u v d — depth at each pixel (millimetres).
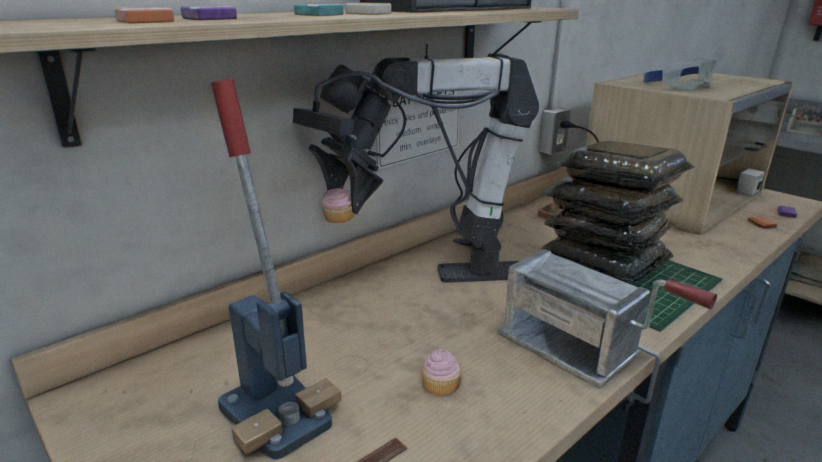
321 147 1100
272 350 711
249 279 1058
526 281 991
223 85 641
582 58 1632
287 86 1007
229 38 688
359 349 974
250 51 939
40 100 759
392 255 1311
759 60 2681
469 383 894
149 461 743
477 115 1391
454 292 1156
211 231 995
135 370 916
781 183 2959
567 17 1151
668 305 1110
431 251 1332
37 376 849
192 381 892
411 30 1162
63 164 802
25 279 816
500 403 852
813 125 2572
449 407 843
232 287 1036
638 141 1485
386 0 994
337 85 951
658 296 1141
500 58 1019
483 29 1308
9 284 804
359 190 998
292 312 714
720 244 1382
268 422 757
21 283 814
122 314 932
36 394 856
